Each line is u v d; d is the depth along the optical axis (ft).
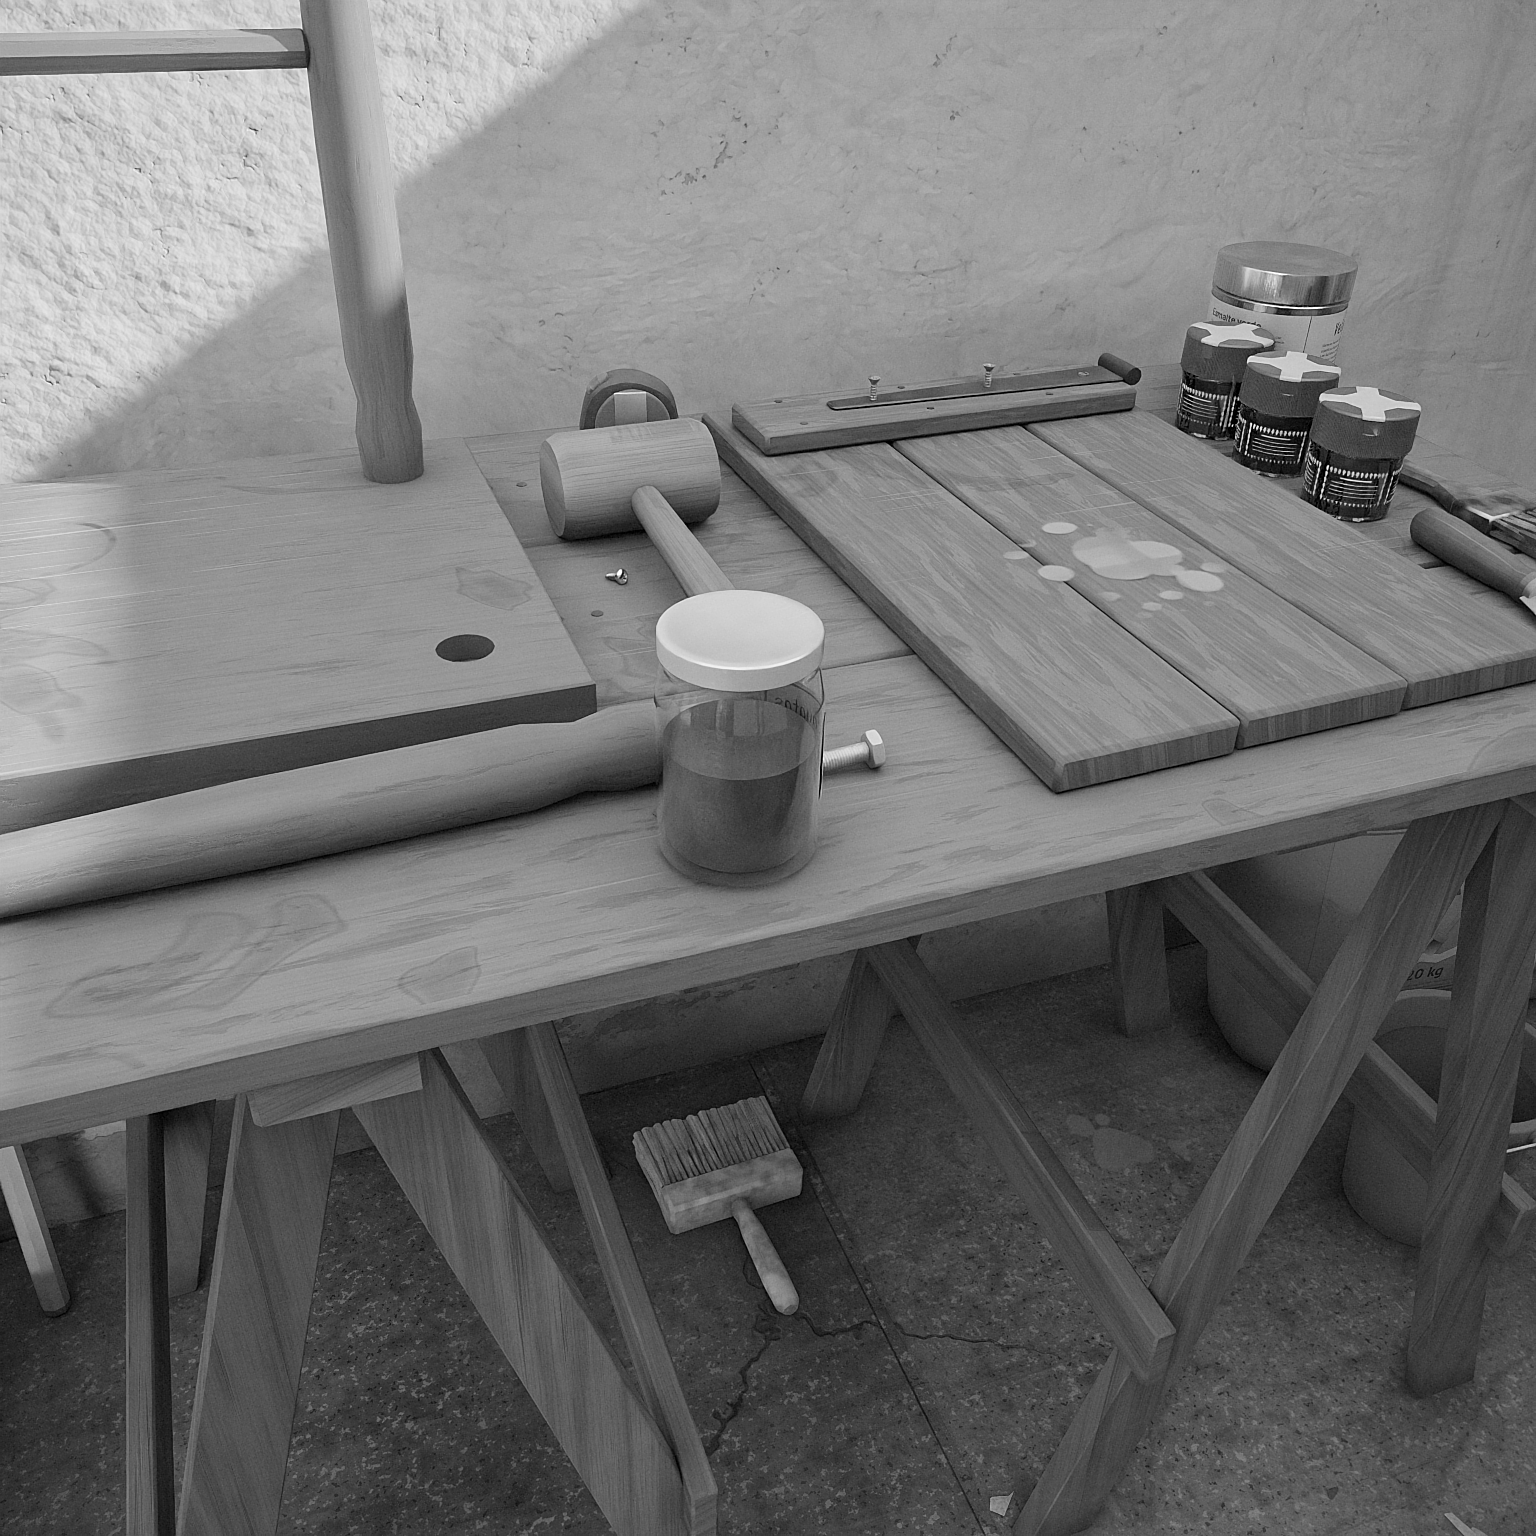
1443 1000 4.676
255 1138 2.109
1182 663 2.519
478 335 3.578
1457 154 4.326
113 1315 4.314
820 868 2.118
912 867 2.125
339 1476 3.914
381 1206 4.675
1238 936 4.548
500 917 2.006
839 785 2.302
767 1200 4.686
